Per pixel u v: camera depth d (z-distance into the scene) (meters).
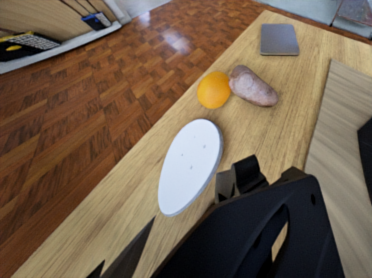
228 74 0.336
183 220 0.145
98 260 0.139
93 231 0.148
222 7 1.901
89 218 0.153
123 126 0.627
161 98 0.781
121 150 0.558
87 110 0.679
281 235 0.141
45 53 0.896
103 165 0.529
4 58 0.829
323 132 0.219
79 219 0.153
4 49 0.819
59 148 0.578
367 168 0.172
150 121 0.659
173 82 0.893
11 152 0.592
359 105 0.261
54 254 0.145
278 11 1.892
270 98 0.254
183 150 0.170
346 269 0.130
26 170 0.549
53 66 0.898
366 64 0.377
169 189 0.142
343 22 1.726
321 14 1.880
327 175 0.169
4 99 0.752
